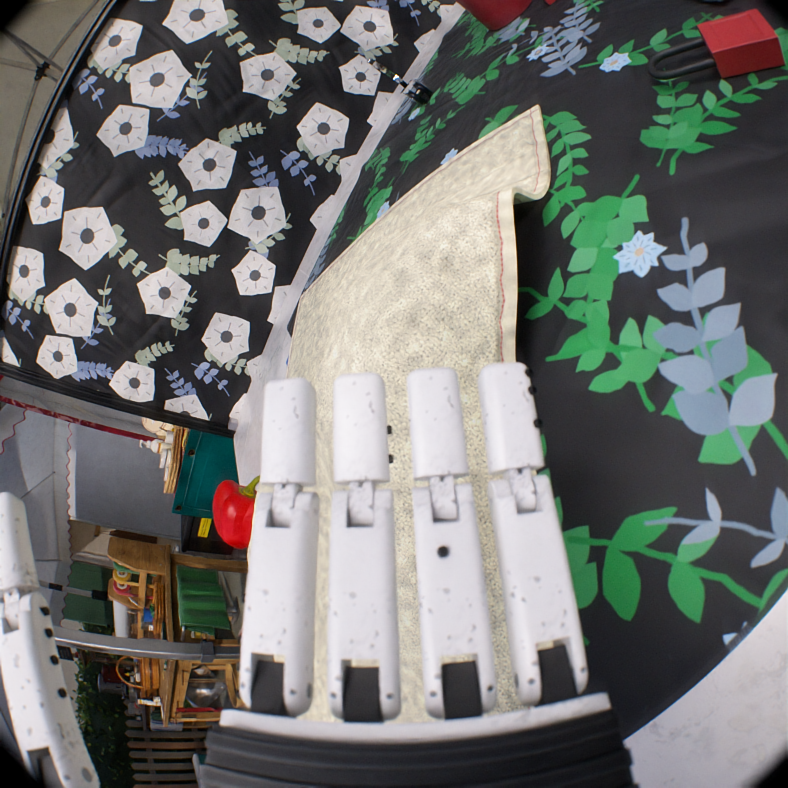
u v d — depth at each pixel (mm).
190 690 2421
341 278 450
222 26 383
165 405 653
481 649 62
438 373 96
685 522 114
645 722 90
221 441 1115
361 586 72
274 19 411
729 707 68
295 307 594
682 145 138
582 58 207
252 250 607
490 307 181
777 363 96
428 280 187
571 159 204
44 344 483
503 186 245
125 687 2379
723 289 119
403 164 411
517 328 214
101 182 426
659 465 130
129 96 379
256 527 82
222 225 562
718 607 90
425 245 195
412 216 348
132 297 540
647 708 93
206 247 566
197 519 1417
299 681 60
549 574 71
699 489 113
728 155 116
